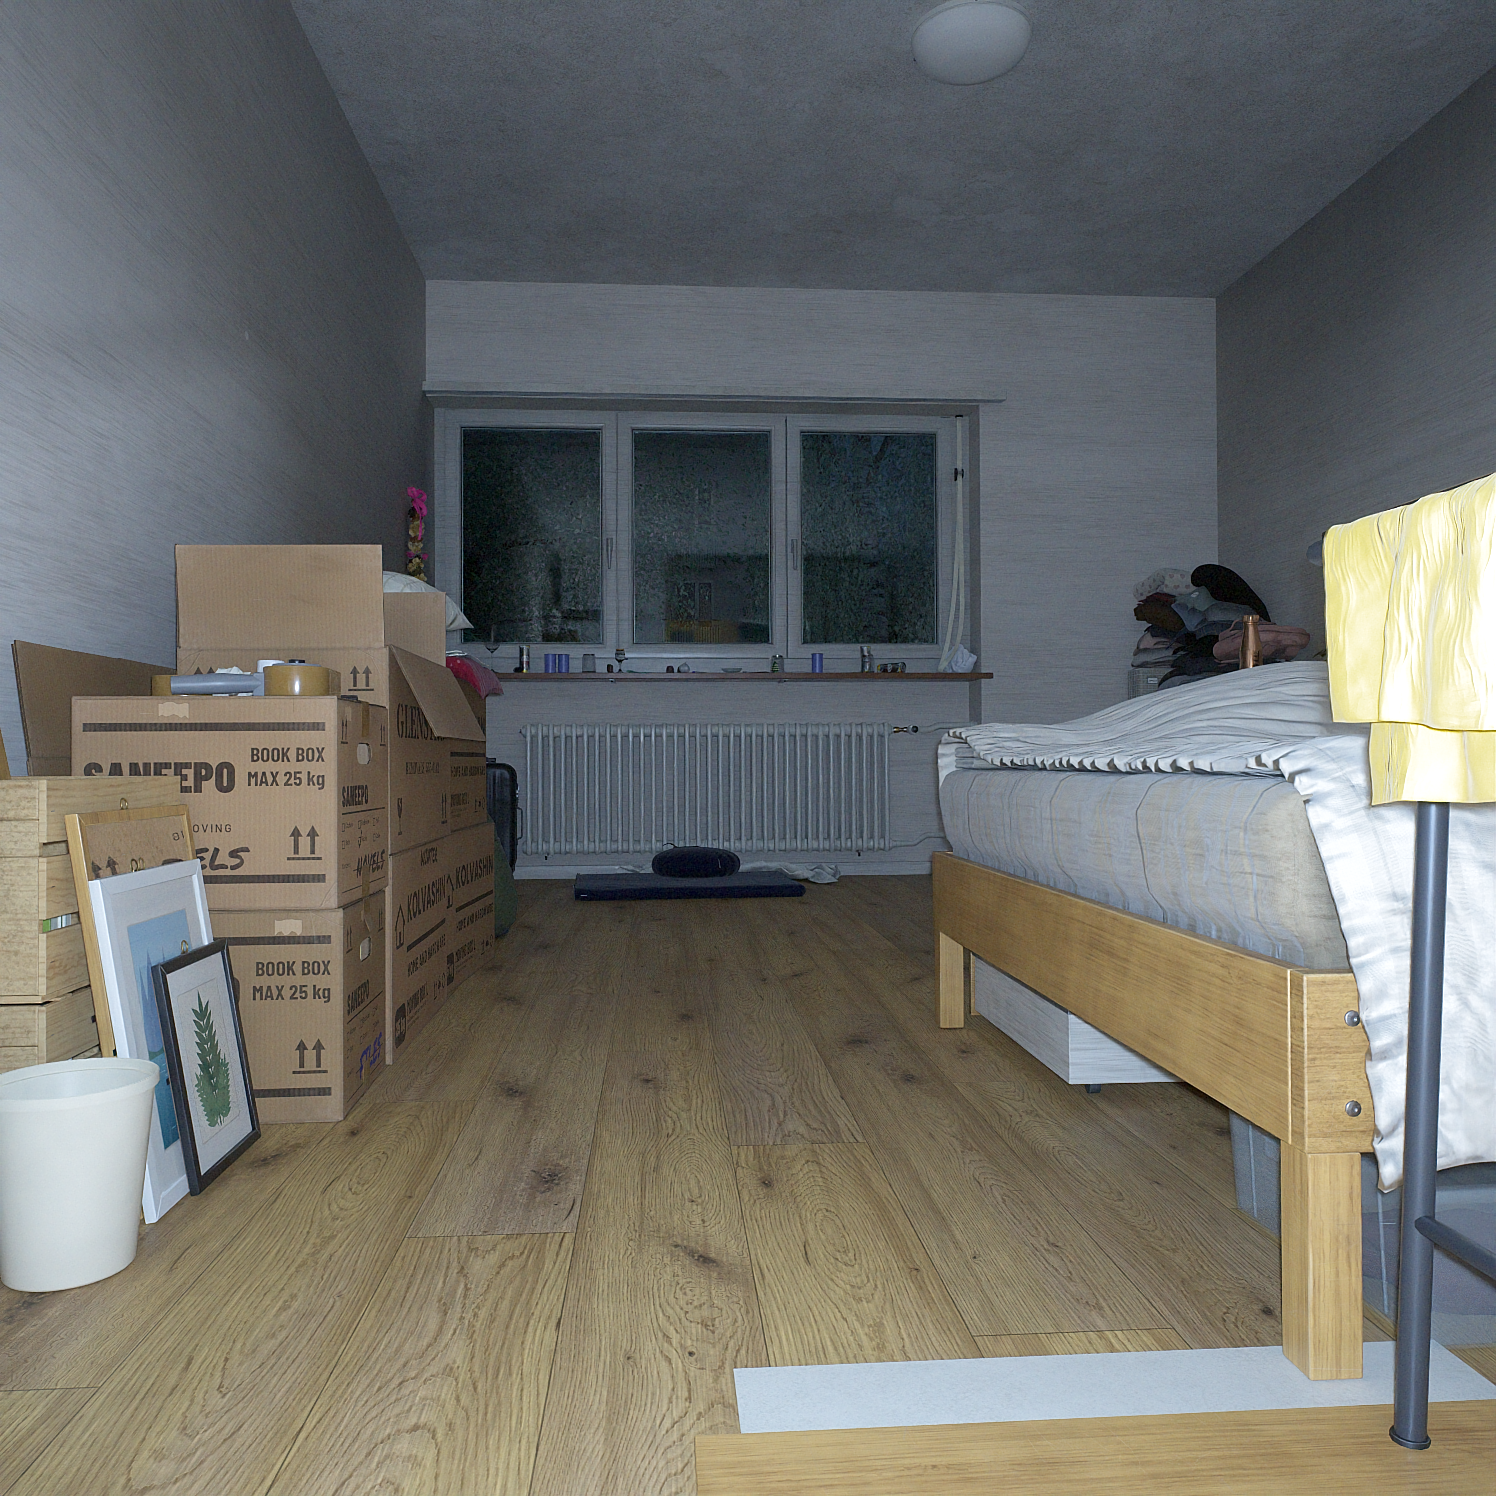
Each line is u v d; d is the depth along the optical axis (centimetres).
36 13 204.7
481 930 324.4
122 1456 96.3
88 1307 122.8
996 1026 249.8
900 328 561.0
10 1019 142.0
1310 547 90.9
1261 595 529.6
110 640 231.1
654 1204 150.5
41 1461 95.7
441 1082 208.4
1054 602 564.9
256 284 316.0
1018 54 360.2
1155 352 569.6
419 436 529.9
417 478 525.1
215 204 287.0
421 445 534.3
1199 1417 97.9
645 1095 199.6
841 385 558.7
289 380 343.9
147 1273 130.9
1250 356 538.5
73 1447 97.7
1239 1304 122.1
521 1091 202.4
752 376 555.7
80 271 219.8
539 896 495.3
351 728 194.0
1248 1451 93.1
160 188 255.3
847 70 381.6
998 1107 191.6
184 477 267.5
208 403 282.0
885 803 560.9
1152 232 500.3
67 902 147.6
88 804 153.1
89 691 212.5
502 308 547.8
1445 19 356.9
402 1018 229.4
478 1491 91.5
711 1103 194.7
